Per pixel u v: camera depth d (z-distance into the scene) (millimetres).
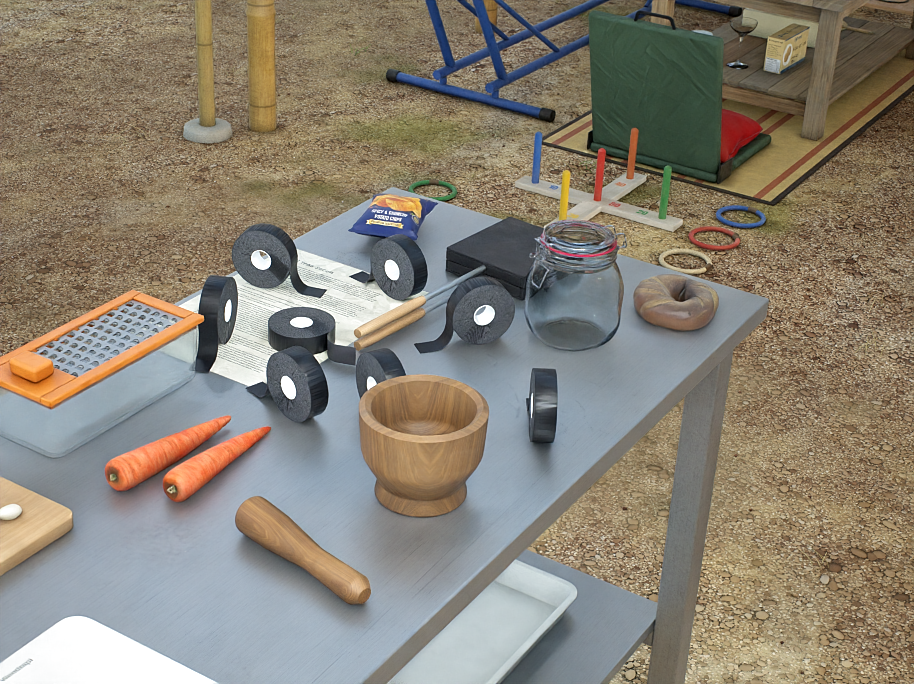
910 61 5789
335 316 1979
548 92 5312
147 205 4312
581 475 1680
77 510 1578
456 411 1637
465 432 1544
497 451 1713
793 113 5038
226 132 4774
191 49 5549
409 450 1534
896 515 3118
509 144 4857
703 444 2145
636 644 2282
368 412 1568
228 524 1568
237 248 2023
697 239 4276
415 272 1985
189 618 1434
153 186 4432
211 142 4751
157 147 4699
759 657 2707
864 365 3673
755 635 2760
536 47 5755
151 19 5834
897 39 5639
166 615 1436
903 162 4871
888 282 4086
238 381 1822
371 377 1737
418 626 1439
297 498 1614
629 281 2111
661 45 4439
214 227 4202
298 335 1876
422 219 2201
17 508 1531
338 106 5093
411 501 1588
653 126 4634
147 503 1594
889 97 5409
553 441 1710
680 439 2164
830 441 3359
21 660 1344
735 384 3563
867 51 5493
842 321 3872
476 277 1911
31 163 4542
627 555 2955
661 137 4643
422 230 2230
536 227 2168
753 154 4831
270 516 1518
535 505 1623
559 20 5795
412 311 1968
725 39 5546
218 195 4396
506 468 1683
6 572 1482
